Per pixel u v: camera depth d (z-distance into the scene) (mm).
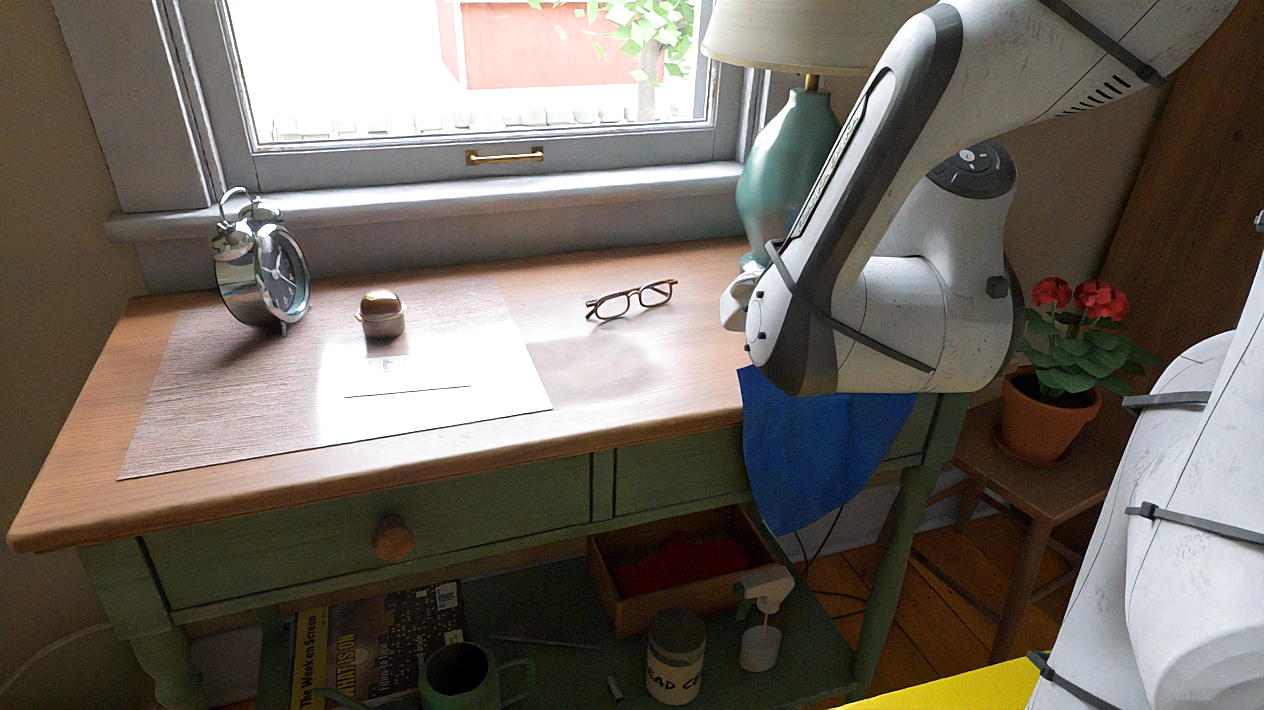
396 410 743
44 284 942
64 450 680
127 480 646
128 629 693
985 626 1531
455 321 909
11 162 869
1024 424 1313
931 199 484
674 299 979
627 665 1207
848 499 847
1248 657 222
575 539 1457
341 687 1149
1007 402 1339
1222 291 1304
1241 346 259
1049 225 1442
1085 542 1641
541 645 1236
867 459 848
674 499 844
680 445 806
